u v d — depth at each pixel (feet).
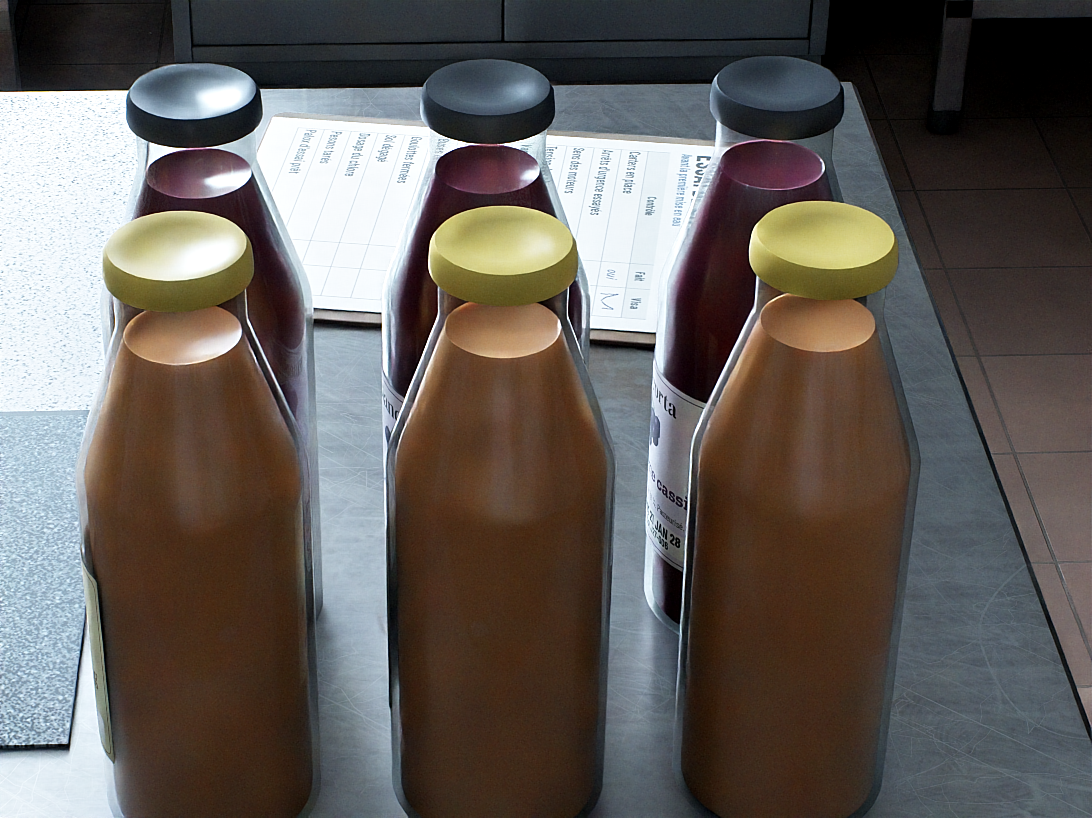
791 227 3.034
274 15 11.494
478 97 3.299
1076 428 9.503
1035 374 9.804
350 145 4.951
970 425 4.212
